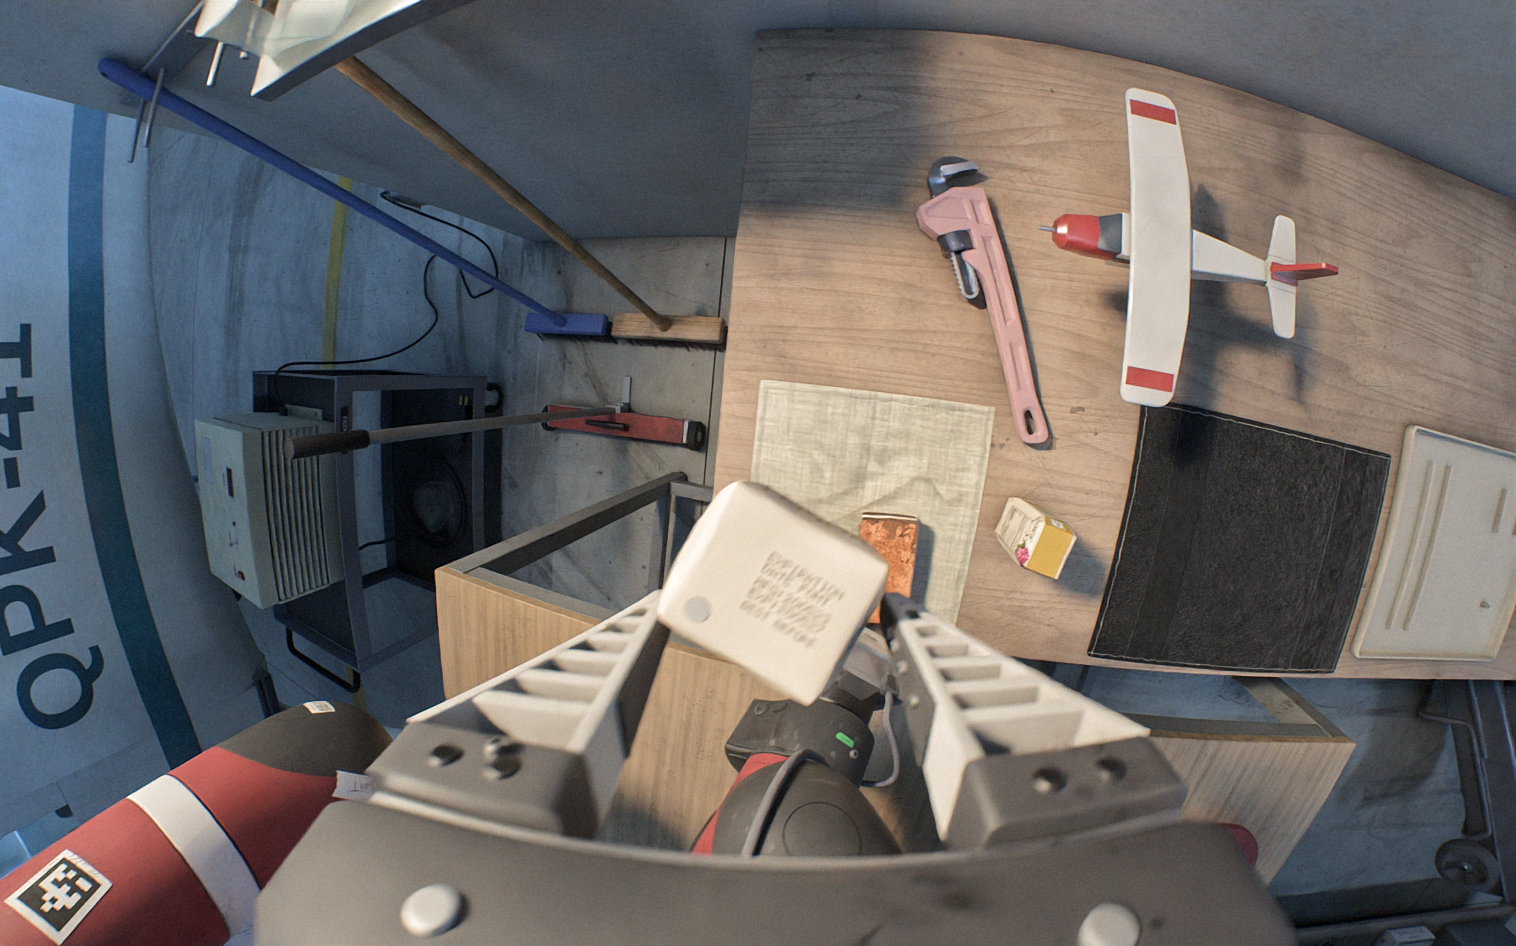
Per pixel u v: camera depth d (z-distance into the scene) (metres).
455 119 0.664
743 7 0.414
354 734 0.302
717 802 0.562
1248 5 0.212
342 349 1.868
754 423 0.510
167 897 0.127
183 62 0.335
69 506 0.711
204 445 0.899
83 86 0.300
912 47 0.412
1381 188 0.266
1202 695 1.116
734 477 0.523
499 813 0.056
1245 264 0.265
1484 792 0.460
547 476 1.625
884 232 0.450
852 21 0.414
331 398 1.058
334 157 0.750
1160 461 0.397
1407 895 0.779
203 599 1.085
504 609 0.611
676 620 0.104
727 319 1.395
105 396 0.806
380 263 1.749
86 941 0.083
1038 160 0.397
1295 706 0.421
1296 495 0.350
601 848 0.054
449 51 0.476
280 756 0.243
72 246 0.661
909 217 0.442
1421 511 0.286
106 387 0.807
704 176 0.917
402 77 0.520
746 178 0.479
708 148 0.785
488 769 0.061
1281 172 0.313
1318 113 0.277
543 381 1.585
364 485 1.915
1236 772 0.376
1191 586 0.398
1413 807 0.801
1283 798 0.354
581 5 0.414
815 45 0.438
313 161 0.751
